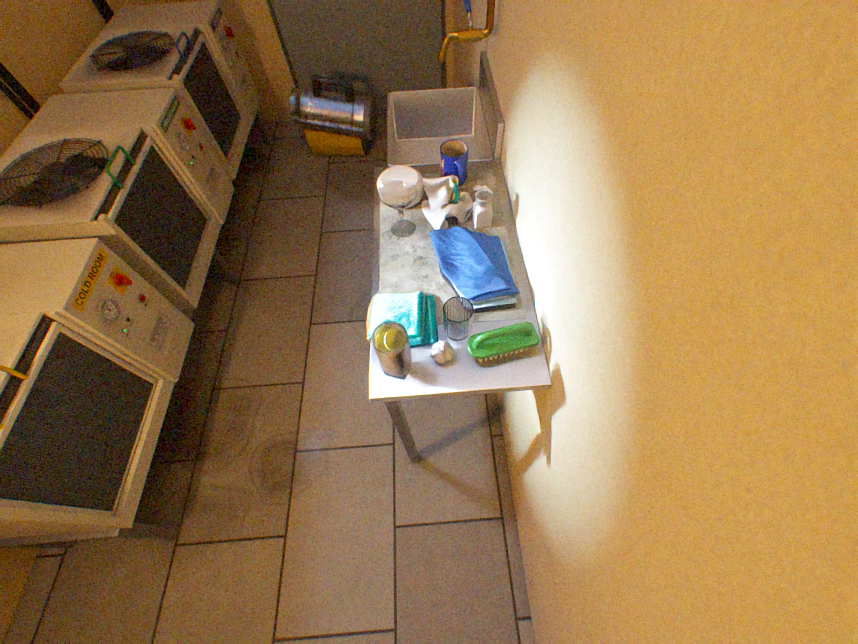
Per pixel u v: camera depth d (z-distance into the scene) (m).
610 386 0.562
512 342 0.854
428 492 1.494
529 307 0.947
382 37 2.357
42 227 1.170
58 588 1.361
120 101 1.487
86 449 1.109
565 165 0.675
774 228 0.277
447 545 1.402
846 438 0.238
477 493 1.488
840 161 0.230
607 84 0.504
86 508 1.069
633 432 0.504
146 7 1.909
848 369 0.234
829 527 0.253
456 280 0.976
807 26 0.243
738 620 0.341
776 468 0.290
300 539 1.422
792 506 0.279
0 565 1.298
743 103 0.295
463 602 1.316
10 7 1.464
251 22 2.245
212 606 1.325
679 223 0.381
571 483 0.770
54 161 1.300
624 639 0.578
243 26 2.259
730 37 0.303
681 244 0.380
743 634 0.336
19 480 0.924
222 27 1.954
